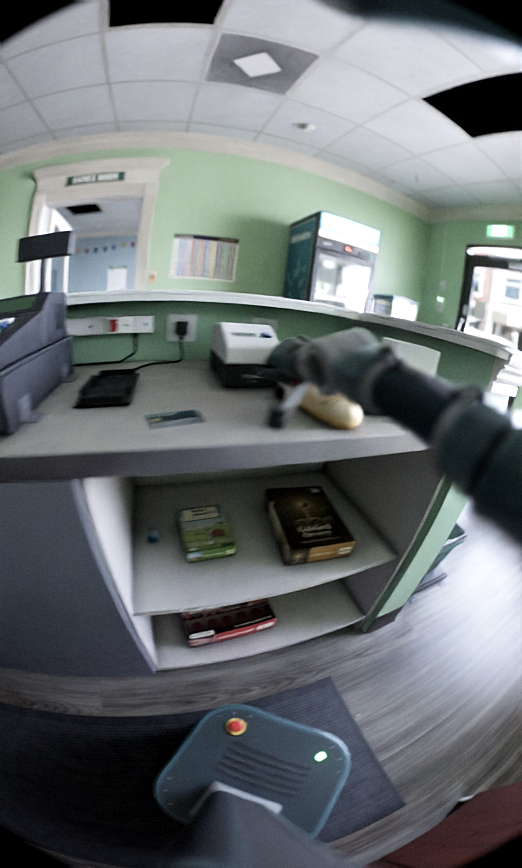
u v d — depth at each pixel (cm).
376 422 53.0
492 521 14.0
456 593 111.4
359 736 55.8
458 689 65.8
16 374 34.0
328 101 102.7
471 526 159.3
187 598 60.4
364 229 198.3
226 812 11.8
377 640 92.3
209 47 49.5
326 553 74.6
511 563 125.5
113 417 42.6
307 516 83.5
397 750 48.5
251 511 93.0
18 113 51.5
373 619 92.0
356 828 22.0
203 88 92.1
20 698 44.3
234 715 49.0
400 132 120.1
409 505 75.6
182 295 68.7
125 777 34.3
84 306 69.0
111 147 144.3
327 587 104.9
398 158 160.4
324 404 48.3
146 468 36.1
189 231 211.6
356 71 64.6
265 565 73.0
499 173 115.9
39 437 33.9
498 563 126.9
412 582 86.4
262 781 32.3
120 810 21.8
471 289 244.3
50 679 56.9
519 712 45.3
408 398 21.4
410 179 192.7
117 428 39.4
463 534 109.8
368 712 64.3
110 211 350.0
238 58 62.2
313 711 65.8
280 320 91.1
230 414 48.5
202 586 64.3
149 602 57.3
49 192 143.6
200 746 39.7
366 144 151.9
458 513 74.4
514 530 12.1
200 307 81.3
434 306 297.3
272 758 38.4
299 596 100.3
